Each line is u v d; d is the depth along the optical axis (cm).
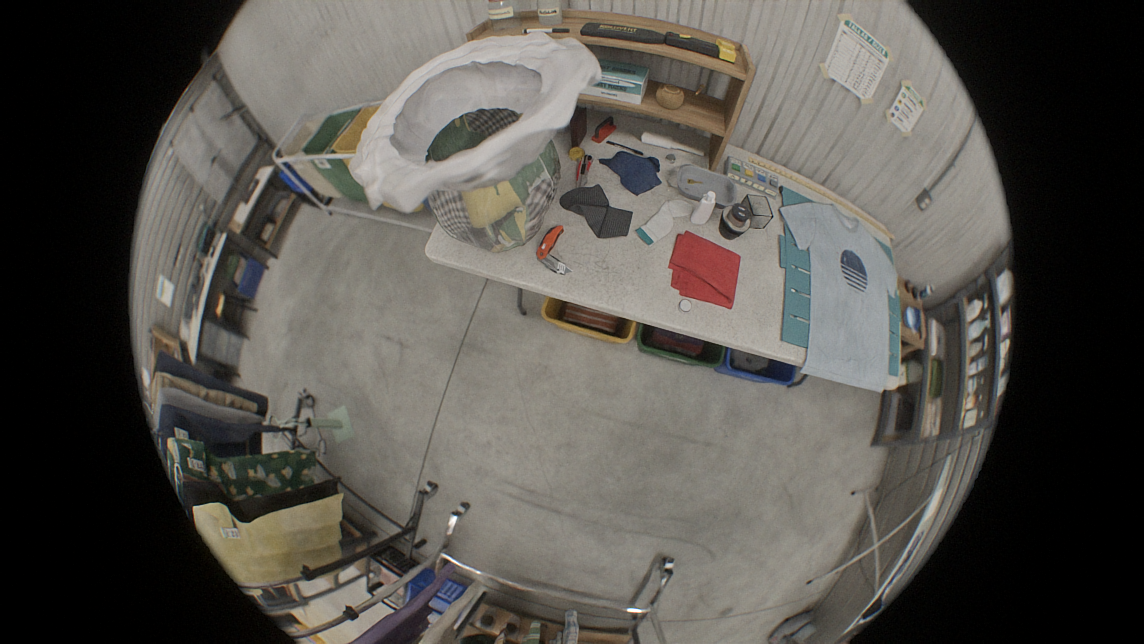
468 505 121.1
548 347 152.1
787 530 104.6
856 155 70.8
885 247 80.2
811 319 73.7
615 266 83.9
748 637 66.7
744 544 106.7
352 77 104.4
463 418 141.8
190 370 39.0
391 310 163.2
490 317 158.7
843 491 105.2
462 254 87.9
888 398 111.6
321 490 70.3
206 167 83.8
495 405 143.6
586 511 123.5
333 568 43.4
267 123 141.3
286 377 150.7
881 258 78.2
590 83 44.4
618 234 85.6
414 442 137.5
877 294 73.7
